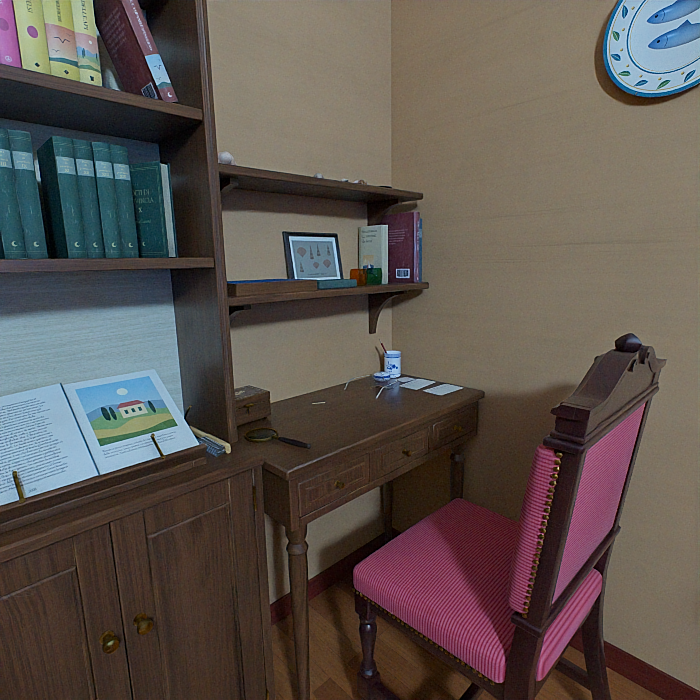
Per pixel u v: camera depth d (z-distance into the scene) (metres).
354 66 1.479
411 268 1.539
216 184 0.934
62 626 0.749
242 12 1.192
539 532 0.745
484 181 1.408
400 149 1.620
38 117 0.863
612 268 1.188
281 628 1.512
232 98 1.202
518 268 1.371
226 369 1.003
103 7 0.842
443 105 1.471
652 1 1.041
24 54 0.708
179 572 0.884
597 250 1.208
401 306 1.723
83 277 0.994
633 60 1.079
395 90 1.598
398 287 1.451
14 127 0.880
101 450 0.834
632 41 1.078
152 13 0.993
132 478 0.830
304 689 1.123
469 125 1.417
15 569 0.689
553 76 1.222
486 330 1.479
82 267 0.787
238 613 0.996
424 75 1.506
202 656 0.945
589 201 1.204
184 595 0.898
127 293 1.062
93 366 1.031
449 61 1.434
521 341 1.398
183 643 0.910
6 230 0.719
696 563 1.150
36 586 0.711
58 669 0.752
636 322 1.167
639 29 1.067
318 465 0.997
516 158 1.327
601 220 1.190
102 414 0.896
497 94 1.339
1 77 0.682
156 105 0.838
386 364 1.666
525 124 1.294
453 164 1.477
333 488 1.061
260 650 1.051
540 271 1.325
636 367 0.808
